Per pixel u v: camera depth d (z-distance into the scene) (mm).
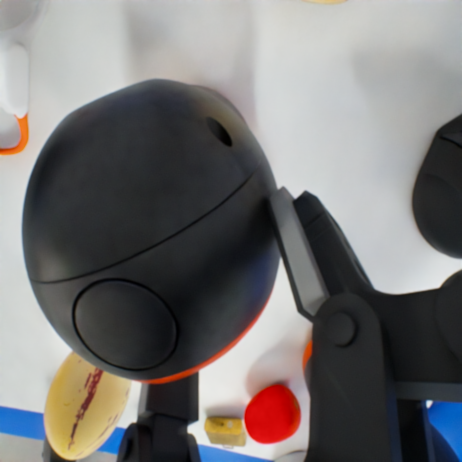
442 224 197
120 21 159
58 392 205
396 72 166
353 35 159
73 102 179
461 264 227
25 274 244
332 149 188
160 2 155
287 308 251
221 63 167
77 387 206
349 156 190
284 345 275
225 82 172
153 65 169
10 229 221
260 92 174
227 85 173
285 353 280
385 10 153
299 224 66
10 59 139
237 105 178
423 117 177
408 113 176
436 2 151
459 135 171
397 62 164
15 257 234
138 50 165
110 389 217
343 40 160
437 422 314
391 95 172
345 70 167
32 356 293
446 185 177
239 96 175
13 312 266
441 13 153
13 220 218
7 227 220
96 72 171
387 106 175
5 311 265
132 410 333
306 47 162
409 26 157
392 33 158
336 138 185
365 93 172
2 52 136
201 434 353
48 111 182
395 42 160
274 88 172
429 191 189
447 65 164
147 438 75
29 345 286
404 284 237
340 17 155
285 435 263
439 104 173
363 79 169
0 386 318
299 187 201
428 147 185
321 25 157
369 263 228
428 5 152
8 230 221
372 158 190
